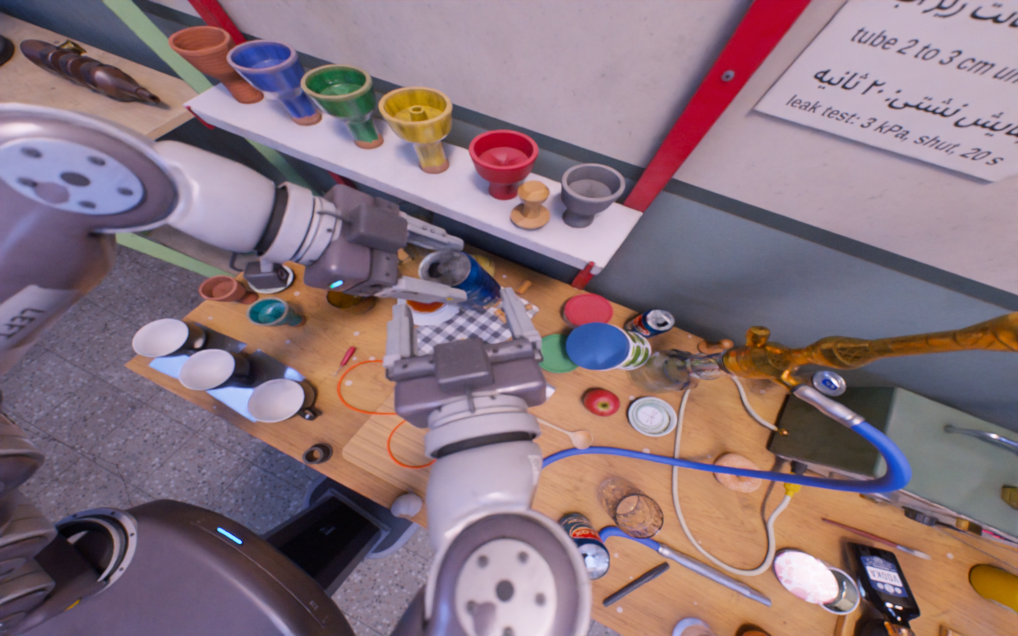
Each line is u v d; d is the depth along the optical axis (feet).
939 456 1.507
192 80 1.830
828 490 2.024
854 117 0.819
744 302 1.822
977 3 0.587
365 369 2.225
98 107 1.884
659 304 2.306
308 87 1.208
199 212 0.534
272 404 2.066
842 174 0.965
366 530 3.139
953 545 1.930
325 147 1.476
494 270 2.346
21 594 1.016
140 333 2.077
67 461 4.168
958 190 0.876
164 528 1.371
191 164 0.518
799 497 2.003
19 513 0.880
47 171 0.423
